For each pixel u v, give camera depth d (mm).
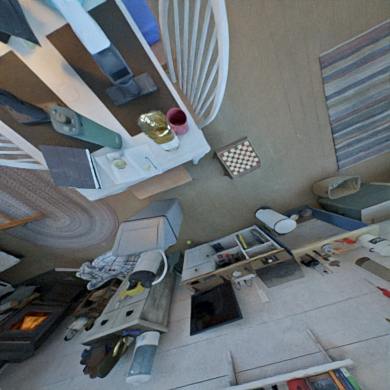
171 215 979
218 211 1557
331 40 941
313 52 963
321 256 1042
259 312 1007
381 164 1470
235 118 1115
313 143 1282
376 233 1097
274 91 1052
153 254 1378
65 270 1746
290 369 709
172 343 1041
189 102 693
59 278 1806
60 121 298
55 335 1618
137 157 538
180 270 1763
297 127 1198
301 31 904
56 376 1155
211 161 1268
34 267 1692
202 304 1105
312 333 799
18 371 1351
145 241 692
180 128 441
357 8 878
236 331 953
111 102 446
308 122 1187
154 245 672
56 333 1643
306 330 820
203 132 1142
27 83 404
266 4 831
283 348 788
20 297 1626
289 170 1394
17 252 1554
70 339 1383
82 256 1684
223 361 836
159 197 1395
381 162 1458
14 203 1266
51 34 364
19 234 1433
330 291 955
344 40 948
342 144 1307
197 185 1373
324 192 1391
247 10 835
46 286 1857
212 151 1225
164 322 1150
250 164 953
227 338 936
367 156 1400
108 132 421
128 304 1202
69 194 1279
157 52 597
